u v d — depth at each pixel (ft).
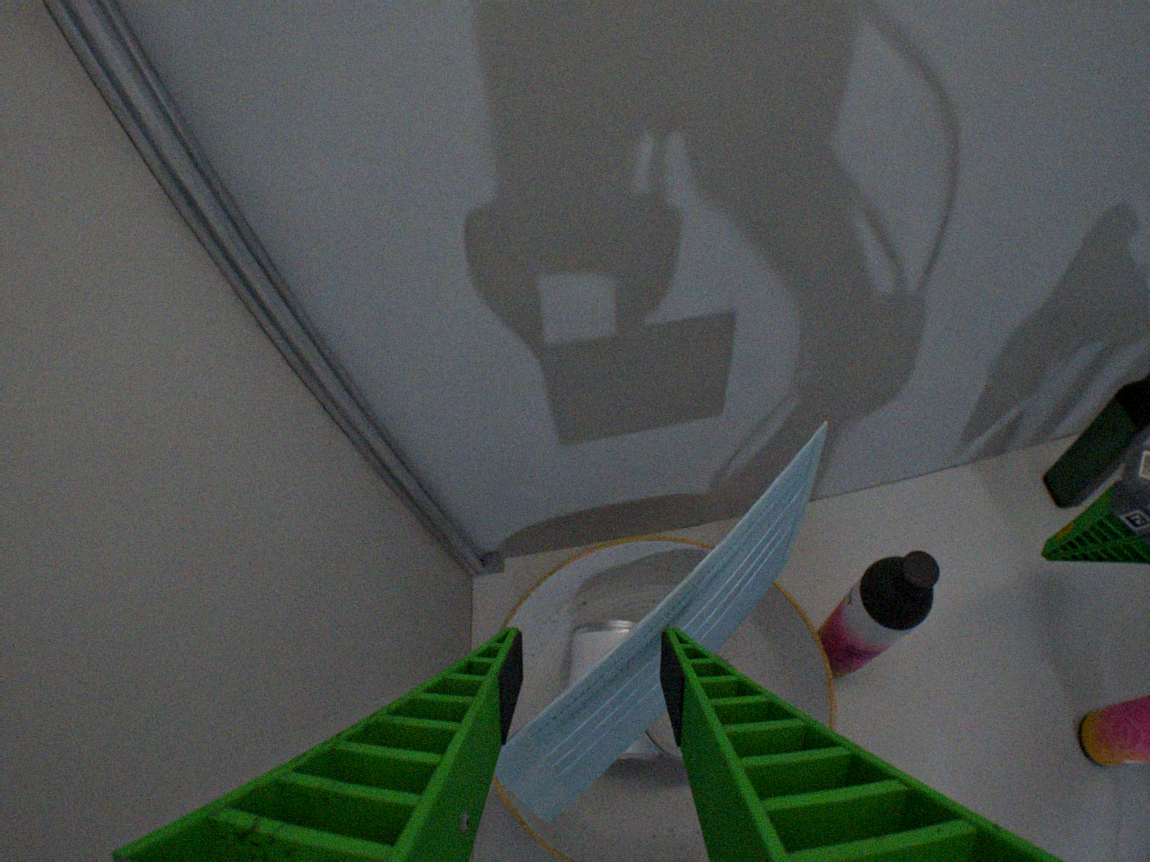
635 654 0.429
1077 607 1.175
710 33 0.585
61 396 0.432
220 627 0.620
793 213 0.827
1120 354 1.177
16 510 0.359
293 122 0.629
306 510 0.909
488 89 0.637
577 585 1.455
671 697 0.370
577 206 0.804
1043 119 0.641
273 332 0.864
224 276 0.755
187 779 0.476
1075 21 0.495
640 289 0.951
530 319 0.989
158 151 0.574
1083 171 0.711
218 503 0.676
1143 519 0.724
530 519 1.606
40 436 0.399
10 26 0.327
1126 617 1.093
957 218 0.824
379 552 1.165
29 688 0.326
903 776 0.178
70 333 0.449
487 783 0.286
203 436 0.668
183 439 0.625
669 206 0.813
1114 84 0.562
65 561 0.405
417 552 1.380
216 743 0.544
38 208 0.401
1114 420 1.105
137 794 0.401
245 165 0.666
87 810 0.337
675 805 1.123
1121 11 0.462
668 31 0.583
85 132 0.460
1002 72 0.587
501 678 0.342
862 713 1.209
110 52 0.439
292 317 0.864
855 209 0.818
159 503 0.561
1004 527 1.421
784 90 0.650
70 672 0.376
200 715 0.534
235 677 0.620
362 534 1.104
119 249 0.529
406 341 1.002
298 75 0.576
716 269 0.922
